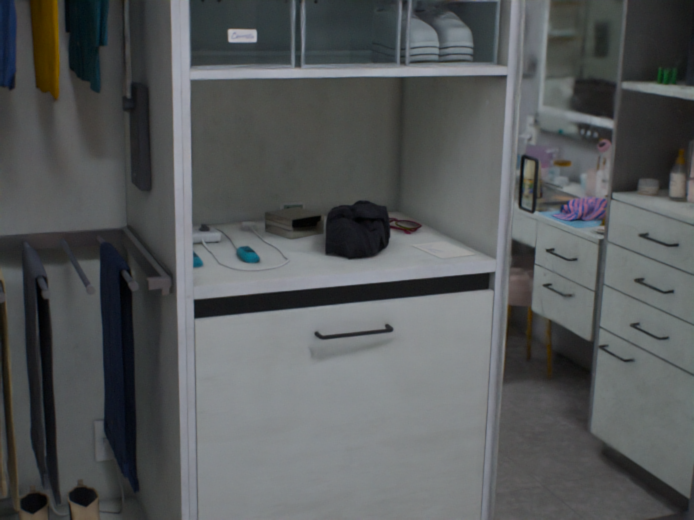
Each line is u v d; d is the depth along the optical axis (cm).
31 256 248.2
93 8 219.9
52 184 273.9
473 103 265.8
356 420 257.4
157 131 238.0
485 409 271.0
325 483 258.5
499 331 266.7
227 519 250.7
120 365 247.1
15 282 276.6
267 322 242.0
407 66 243.6
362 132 303.0
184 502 245.4
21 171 270.2
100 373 291.4
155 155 242.1
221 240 274.4
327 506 260.3
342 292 250.7
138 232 268.8
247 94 287.5
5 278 275.3
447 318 259.9
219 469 246.7
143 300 269.7
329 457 257.1
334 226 258.2
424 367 260.9
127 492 303.2
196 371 238.4
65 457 293.6
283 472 253.3
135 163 250.5
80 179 276.3
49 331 240.2
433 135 287.9
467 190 272.3
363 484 262.7
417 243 275.7
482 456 274.4
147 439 279.7
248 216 296.3
